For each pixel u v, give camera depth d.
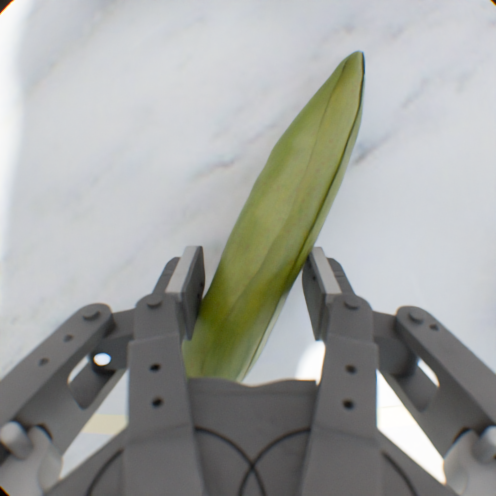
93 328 0.081
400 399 0.086
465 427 0.064
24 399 0.059
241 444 0.055
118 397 0.158
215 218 0.147
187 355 0.117
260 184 0.119
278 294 0.116
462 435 0.060
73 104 0.141
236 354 0.113
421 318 0.082
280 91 0.140
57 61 0.138
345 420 0.053
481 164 0.144
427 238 0.148
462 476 0.053
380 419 0.159
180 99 0.141
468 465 0.053
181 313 0.100
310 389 0.067
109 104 0.141
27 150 0.143
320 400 0.057
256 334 0.115
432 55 0.138
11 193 0.146
